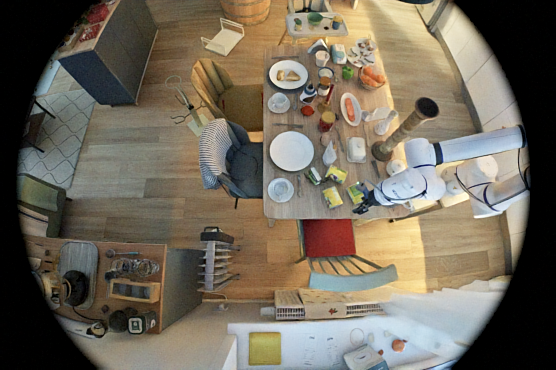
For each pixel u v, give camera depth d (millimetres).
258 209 1979
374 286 1002
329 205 1187
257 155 1632
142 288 954
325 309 1147
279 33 2660
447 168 1340
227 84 1791
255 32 2660
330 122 1262
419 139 842
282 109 1414
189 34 2648
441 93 2433
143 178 2054
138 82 2223
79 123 2226
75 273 958
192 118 2258
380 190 837
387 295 1314
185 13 2788
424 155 820
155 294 940
